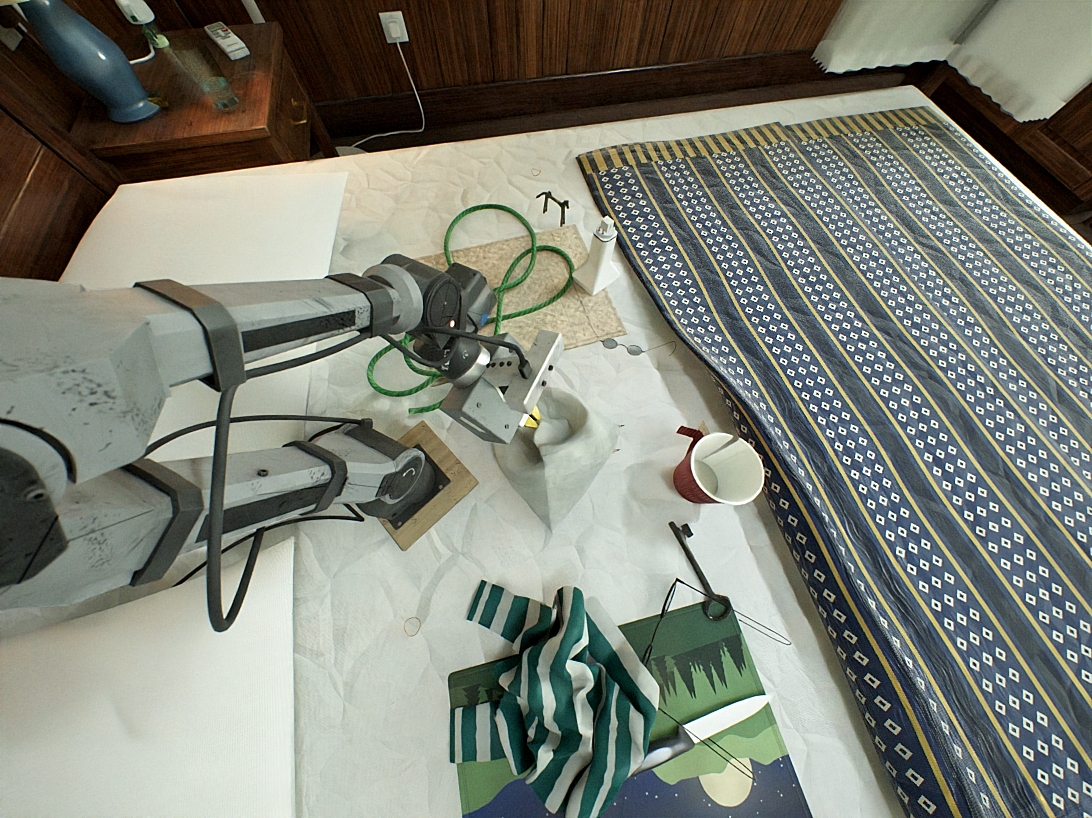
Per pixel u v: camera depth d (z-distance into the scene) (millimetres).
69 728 305
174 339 148
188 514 181
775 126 825
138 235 511
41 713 311
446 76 1517
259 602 377
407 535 465
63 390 111
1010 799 373
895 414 546
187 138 751
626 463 519
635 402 557
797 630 440
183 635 350
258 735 331
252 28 923
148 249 496
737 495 440
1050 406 562
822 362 580
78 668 332
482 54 1478
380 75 1464
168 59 860
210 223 528
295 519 476
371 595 447
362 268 653
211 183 585
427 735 395
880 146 814
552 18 1426
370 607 442
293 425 464
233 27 924
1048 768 384
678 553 473
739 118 854
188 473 200
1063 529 482
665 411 552
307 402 496
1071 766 385
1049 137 1475
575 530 482
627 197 723
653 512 493
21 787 284
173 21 1146
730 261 662
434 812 370
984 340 610
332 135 1607
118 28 936
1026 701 407
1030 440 532
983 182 769
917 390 563
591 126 832
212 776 306
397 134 1646
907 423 541
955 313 631
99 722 308
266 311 182
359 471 307
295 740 391
